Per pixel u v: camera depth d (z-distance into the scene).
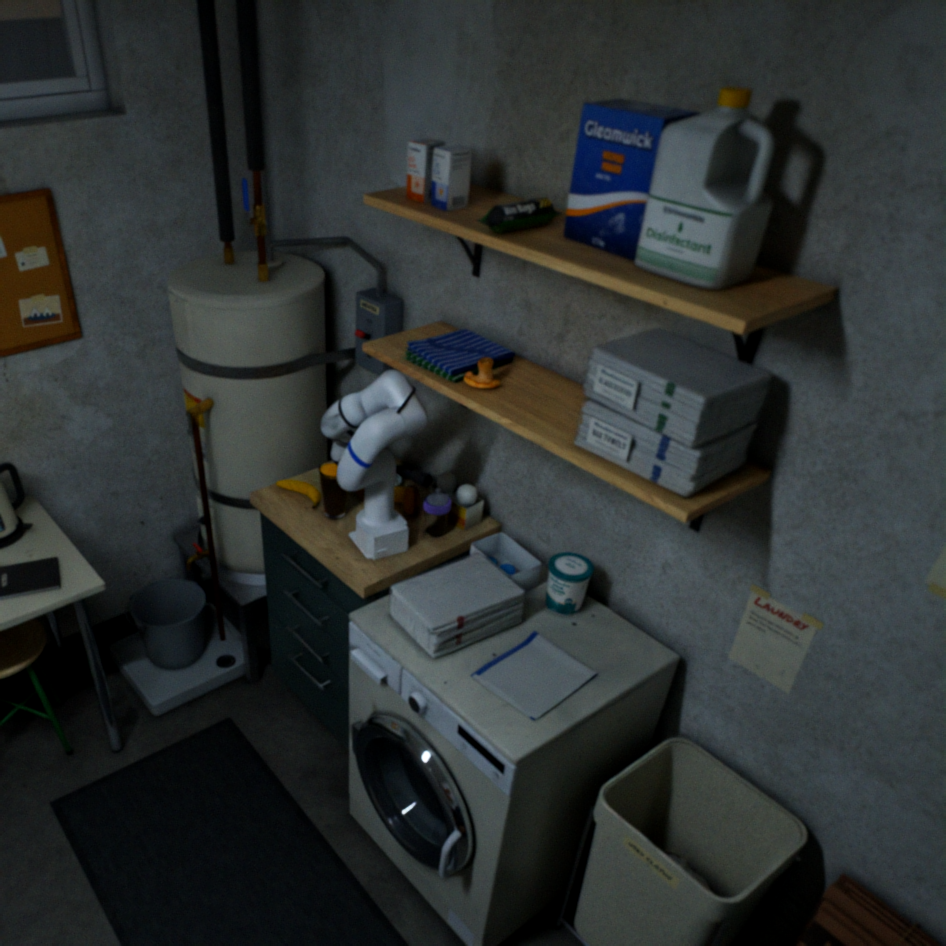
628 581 2.088
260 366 2.470
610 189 1.528
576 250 1.595
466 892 2.182
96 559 3.092
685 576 1.936
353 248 2.410
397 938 2.343
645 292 1.433
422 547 2.314
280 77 2.457
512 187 1.918
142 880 2.489
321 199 2.520
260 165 2.246
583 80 1.671
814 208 1.413
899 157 1.287
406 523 2.272
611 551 2.096
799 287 1.429
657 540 1.963
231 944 2.331
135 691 3.106
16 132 2.232
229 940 2.341
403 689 2.036
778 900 2.079
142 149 2.442
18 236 2.357
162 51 2.338
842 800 1.816
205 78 2.260
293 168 2.575
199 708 3.037
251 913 2.403
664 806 2.221
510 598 2.017
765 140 1.297
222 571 2.975
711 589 1.889
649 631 2.094
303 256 2.712
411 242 2.267
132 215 2.523
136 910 2.414
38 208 2.349
